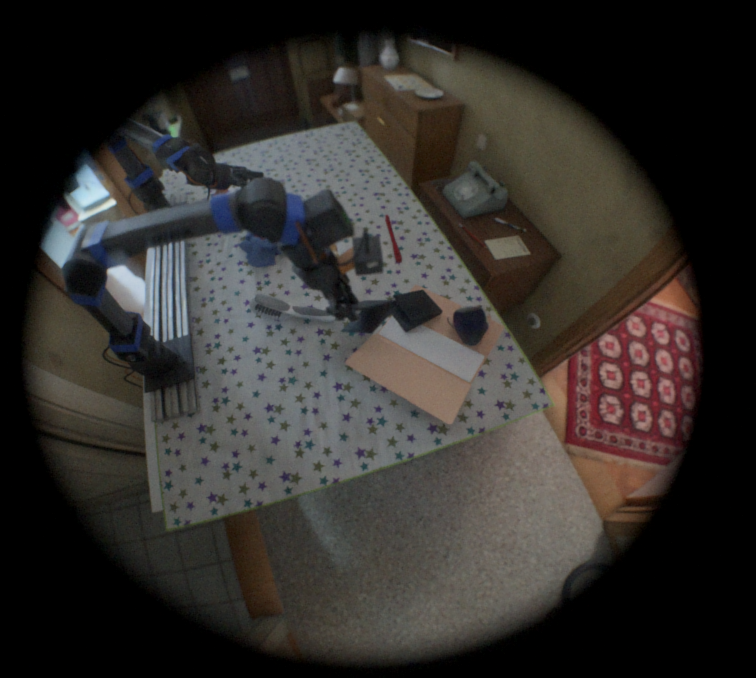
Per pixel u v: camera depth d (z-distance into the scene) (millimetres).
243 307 827
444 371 695
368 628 1125
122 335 538
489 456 1442
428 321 770
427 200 1295
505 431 1492
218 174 705
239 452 649
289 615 1159
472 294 810
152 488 619
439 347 737
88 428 680
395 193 1019
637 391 1527
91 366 716
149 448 661
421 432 651
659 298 1814
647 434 1418
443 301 793
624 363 1608
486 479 1394
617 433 1437
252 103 2581
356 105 2001
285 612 1166
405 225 943
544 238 1108
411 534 1304
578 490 1336
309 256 453
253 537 1316
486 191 1111
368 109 1673
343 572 1242
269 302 740
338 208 406
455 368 710
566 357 1361
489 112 1108
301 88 2584
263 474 626
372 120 1689
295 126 2929
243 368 742
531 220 1163
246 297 842
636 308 927
